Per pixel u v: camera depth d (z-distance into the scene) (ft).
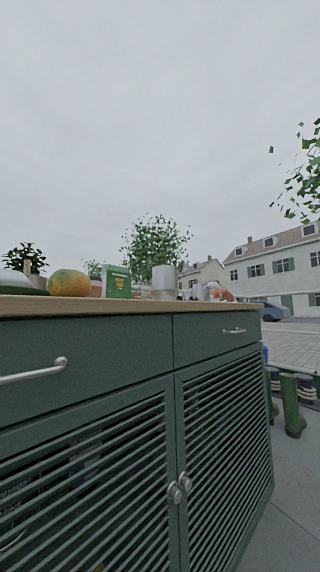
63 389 0.843
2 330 0.721
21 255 1.595
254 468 2.008
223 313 1.897
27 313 0.742
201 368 1.554
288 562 1.660
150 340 1.214
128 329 1.109
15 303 0.719
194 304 1.500
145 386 1.150
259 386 2.506
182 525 1.239
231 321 1.997
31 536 0.718
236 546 1.638
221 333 1.831
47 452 0.806
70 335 0.886
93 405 0.926
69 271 1.003
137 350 1.137
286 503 2.163
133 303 1.095
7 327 0.732
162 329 1.297
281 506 2.131
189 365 1.520
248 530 1.809
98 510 1.189
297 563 1.652
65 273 0.983
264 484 2.144
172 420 1.274
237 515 1.724
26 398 0.749
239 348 2.138
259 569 1.620
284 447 3.036
